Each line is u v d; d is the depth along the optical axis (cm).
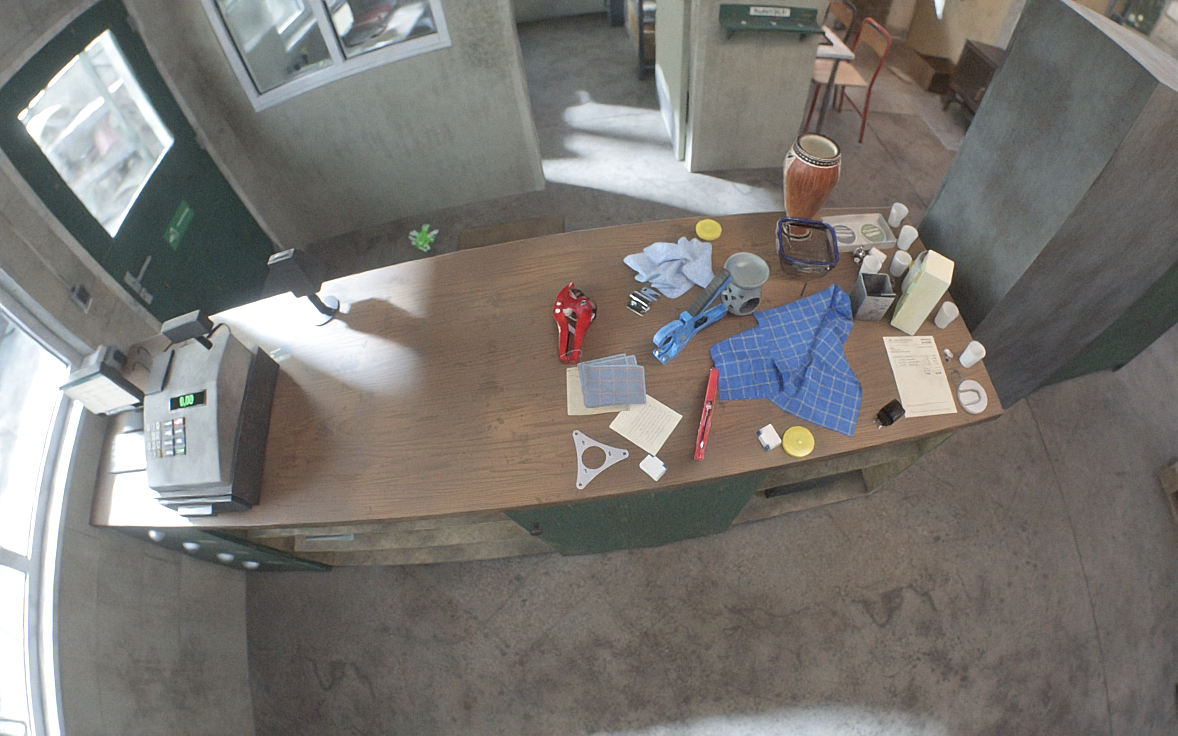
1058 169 77.7
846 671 156.2
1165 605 152.2
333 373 104.5
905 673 154.3
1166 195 72.2
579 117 304.4
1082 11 58.0
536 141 241.6
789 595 170.8
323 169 211.9
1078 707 136.4
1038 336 133.7
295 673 143.5
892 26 392.0
